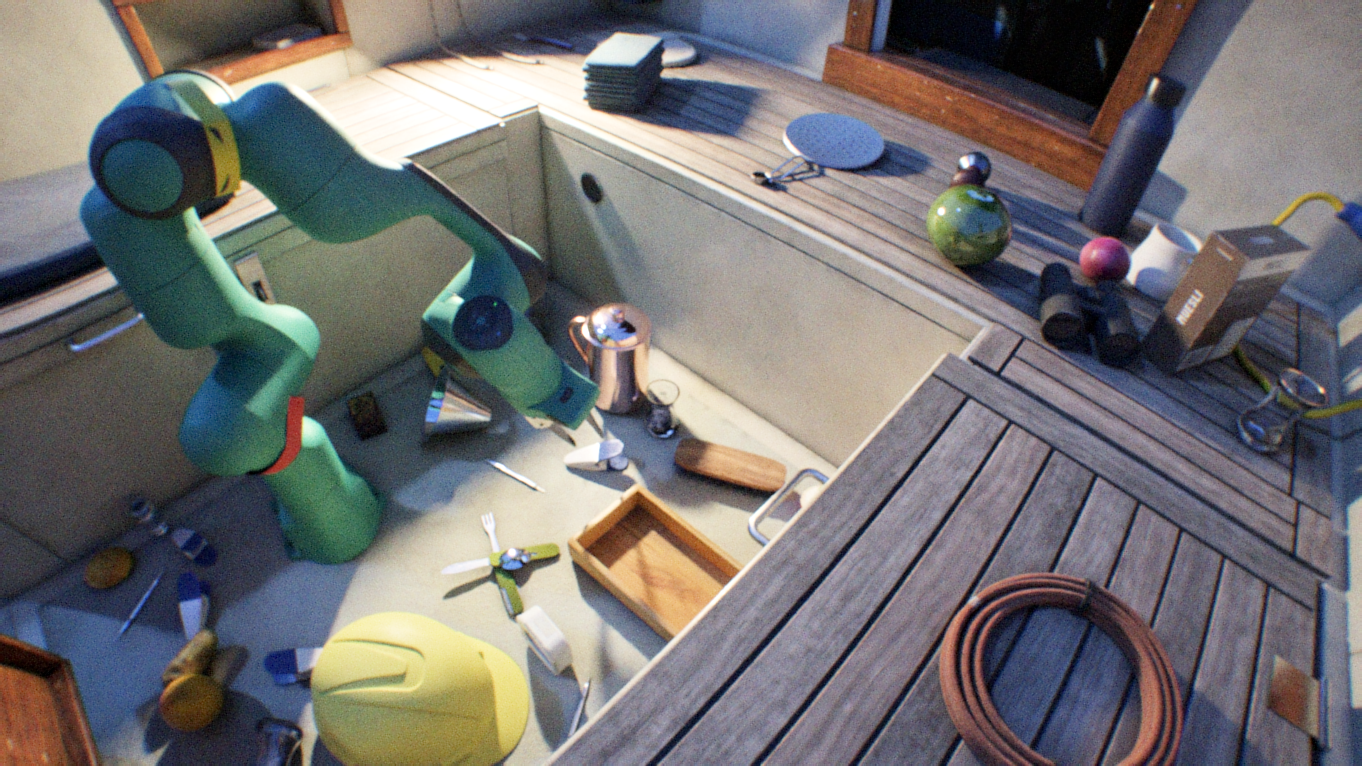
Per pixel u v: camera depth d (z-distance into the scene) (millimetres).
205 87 523
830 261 905
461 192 1140
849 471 598
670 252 1134
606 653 869
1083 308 755
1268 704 437
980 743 405
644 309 1281
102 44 906
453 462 1080
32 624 781
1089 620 497
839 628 487
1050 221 990
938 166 1092
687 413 1198
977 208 781
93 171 434
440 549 961
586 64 1093
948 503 578
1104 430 658
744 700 443
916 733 429
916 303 842
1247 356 783
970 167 1010
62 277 730
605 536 991
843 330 957
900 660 469
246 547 920
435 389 1132
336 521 884
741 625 484
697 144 1069
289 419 733
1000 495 588
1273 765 405
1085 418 669
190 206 493
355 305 1088
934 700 447
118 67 935
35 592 814
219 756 696
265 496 992
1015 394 689
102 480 839
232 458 644
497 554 946
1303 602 509
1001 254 824
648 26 1591
